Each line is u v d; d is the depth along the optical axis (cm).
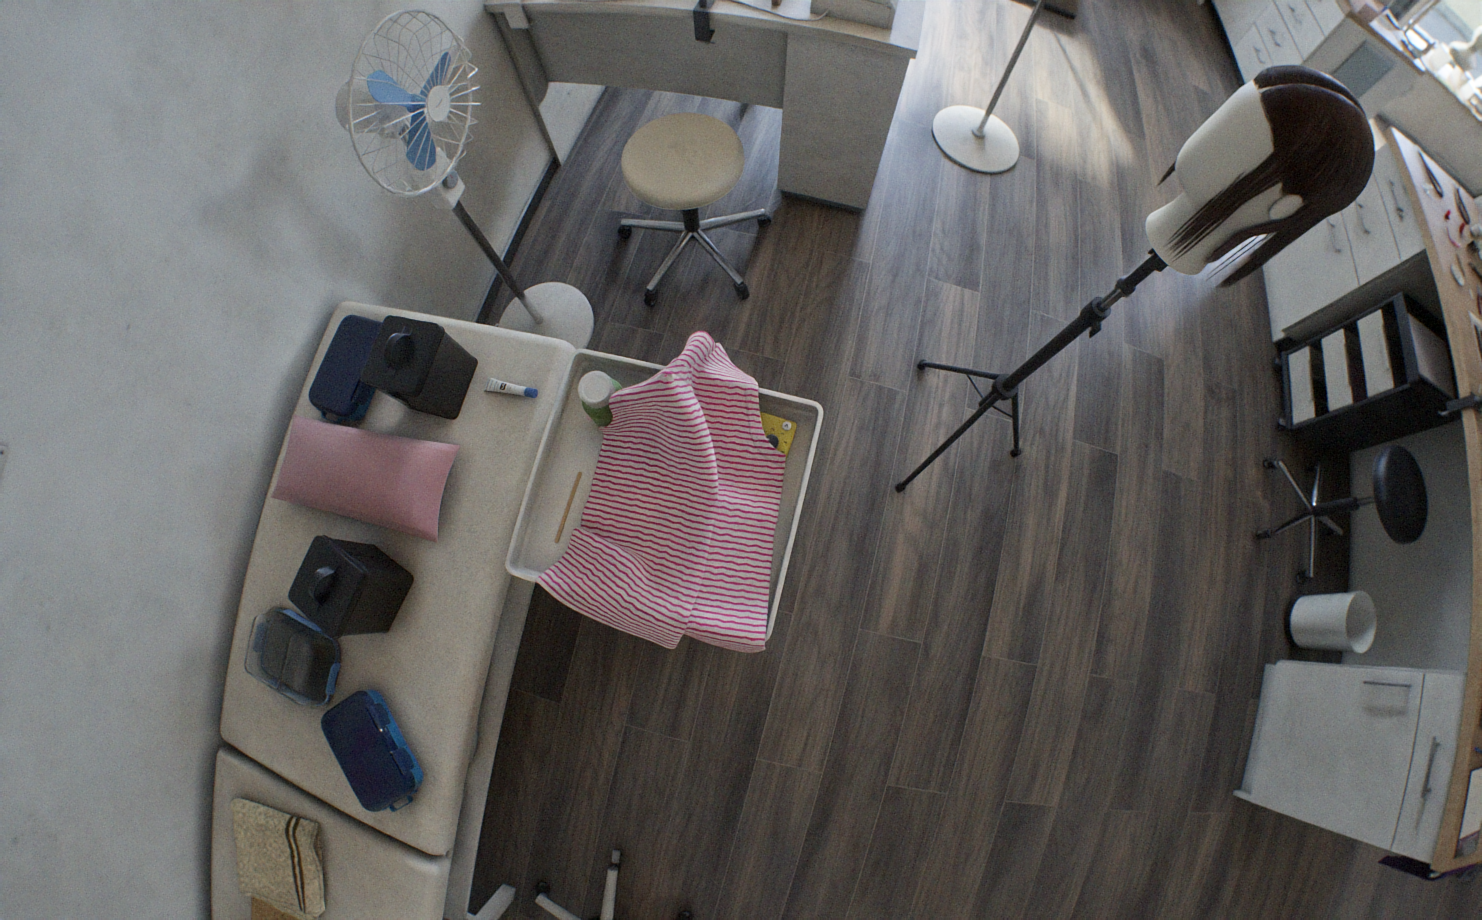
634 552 79.4
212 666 86.8
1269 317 185.7
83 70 34.0
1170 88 211.7
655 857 145.1
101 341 53.2
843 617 160.1
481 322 172.9
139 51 41.1
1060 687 156.6
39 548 46.5
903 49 111.4
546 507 81.8
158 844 67.2
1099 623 160.5
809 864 145.6
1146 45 218.5
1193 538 166.3
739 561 78.3
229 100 61.3
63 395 48.1
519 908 139.8
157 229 57.7
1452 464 120.1
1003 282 182.5
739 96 153.1
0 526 39.3
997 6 216.8
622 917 140.7
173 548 75.1
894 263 182.5
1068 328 95.9
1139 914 140.3
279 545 93.4
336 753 80.7
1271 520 168.2
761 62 138.1
